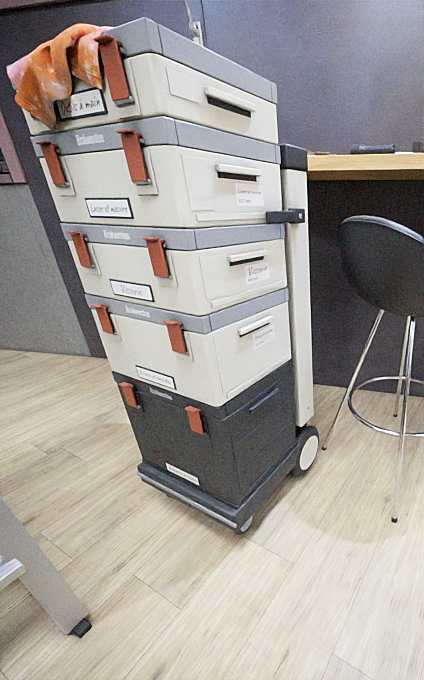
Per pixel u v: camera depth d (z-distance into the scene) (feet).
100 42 1.529
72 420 4.950
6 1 4.359
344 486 3.819
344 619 2.589
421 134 4.023
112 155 1.843
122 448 4.388
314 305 5.331
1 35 4.612
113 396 5.578
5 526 2.202
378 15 3.641
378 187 4.380
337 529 3.310
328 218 4.695
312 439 3.872
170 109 1.611
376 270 2.654
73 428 4.773
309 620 2.581
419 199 4.333
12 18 4.486
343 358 5.640
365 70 3.875
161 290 2.120
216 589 2.785
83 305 6.434
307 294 3.114
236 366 2.435
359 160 3.161
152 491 3.733
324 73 3.976
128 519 3.398
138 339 2.476
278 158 2.383
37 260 6.173
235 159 2.033
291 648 2.417
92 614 2.608
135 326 2.425
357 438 4.611
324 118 4.177
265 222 2.405
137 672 2.287
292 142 4.377
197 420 2.477
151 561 3.000
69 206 2.212
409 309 2.763
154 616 2.599
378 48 3.763
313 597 2.733
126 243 2.093
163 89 1.563
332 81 3.992
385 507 3.556
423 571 2.934
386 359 5.463
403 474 3.996
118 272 2.255
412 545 3.159
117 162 1.847
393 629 2.530
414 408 5.308
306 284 3.061
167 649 2.406
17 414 5.081
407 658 2.368
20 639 2.455
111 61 1.550
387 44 3.730
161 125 1.612
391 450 4.389
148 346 2.452
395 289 2.641
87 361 6.815
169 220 1.841
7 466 4.073
